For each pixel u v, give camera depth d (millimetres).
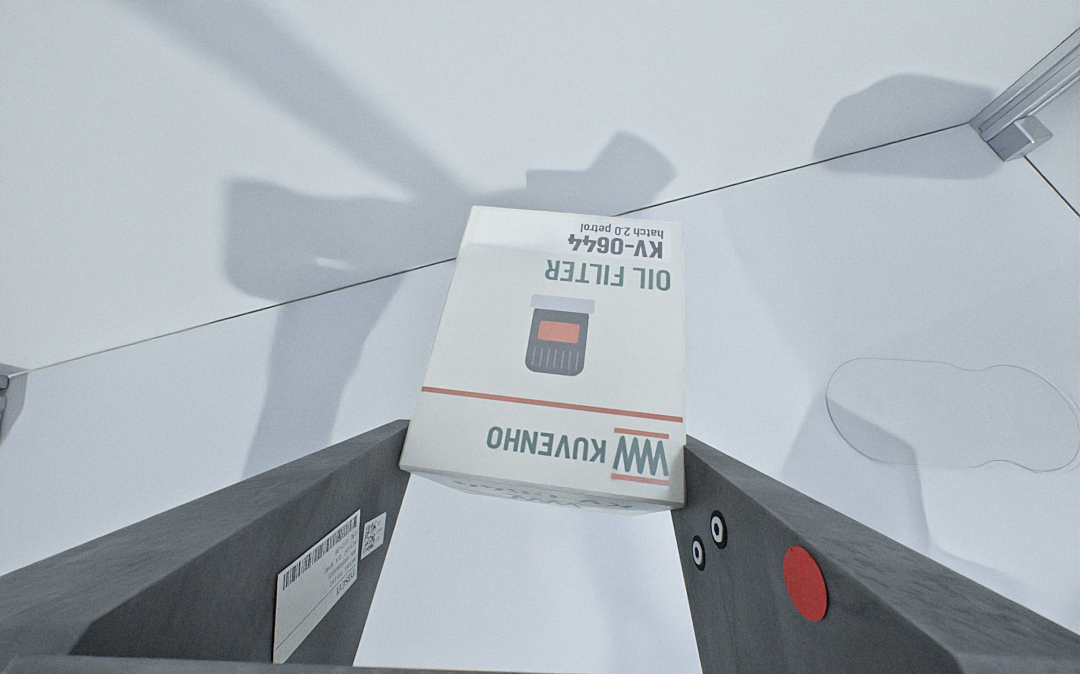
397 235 307
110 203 213
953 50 317
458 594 270
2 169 183
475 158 263
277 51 175
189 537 53
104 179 201
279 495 68
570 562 278
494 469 113
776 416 317
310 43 177
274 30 168
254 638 60
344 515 86
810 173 401
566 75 230
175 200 223
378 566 106
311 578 74
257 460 295
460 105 226
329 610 81
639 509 136
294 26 169
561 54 218
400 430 117
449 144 247
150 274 265
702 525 99
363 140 227
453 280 141
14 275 234
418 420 120
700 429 312
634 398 121
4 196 194
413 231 308
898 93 345
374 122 219
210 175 217
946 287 361
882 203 391
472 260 145
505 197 307
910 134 415
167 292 285
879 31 275
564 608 268
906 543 288
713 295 352
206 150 204
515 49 207
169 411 305
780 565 66
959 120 421
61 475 288
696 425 313
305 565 72
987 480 304
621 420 118
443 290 346
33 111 167
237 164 216
